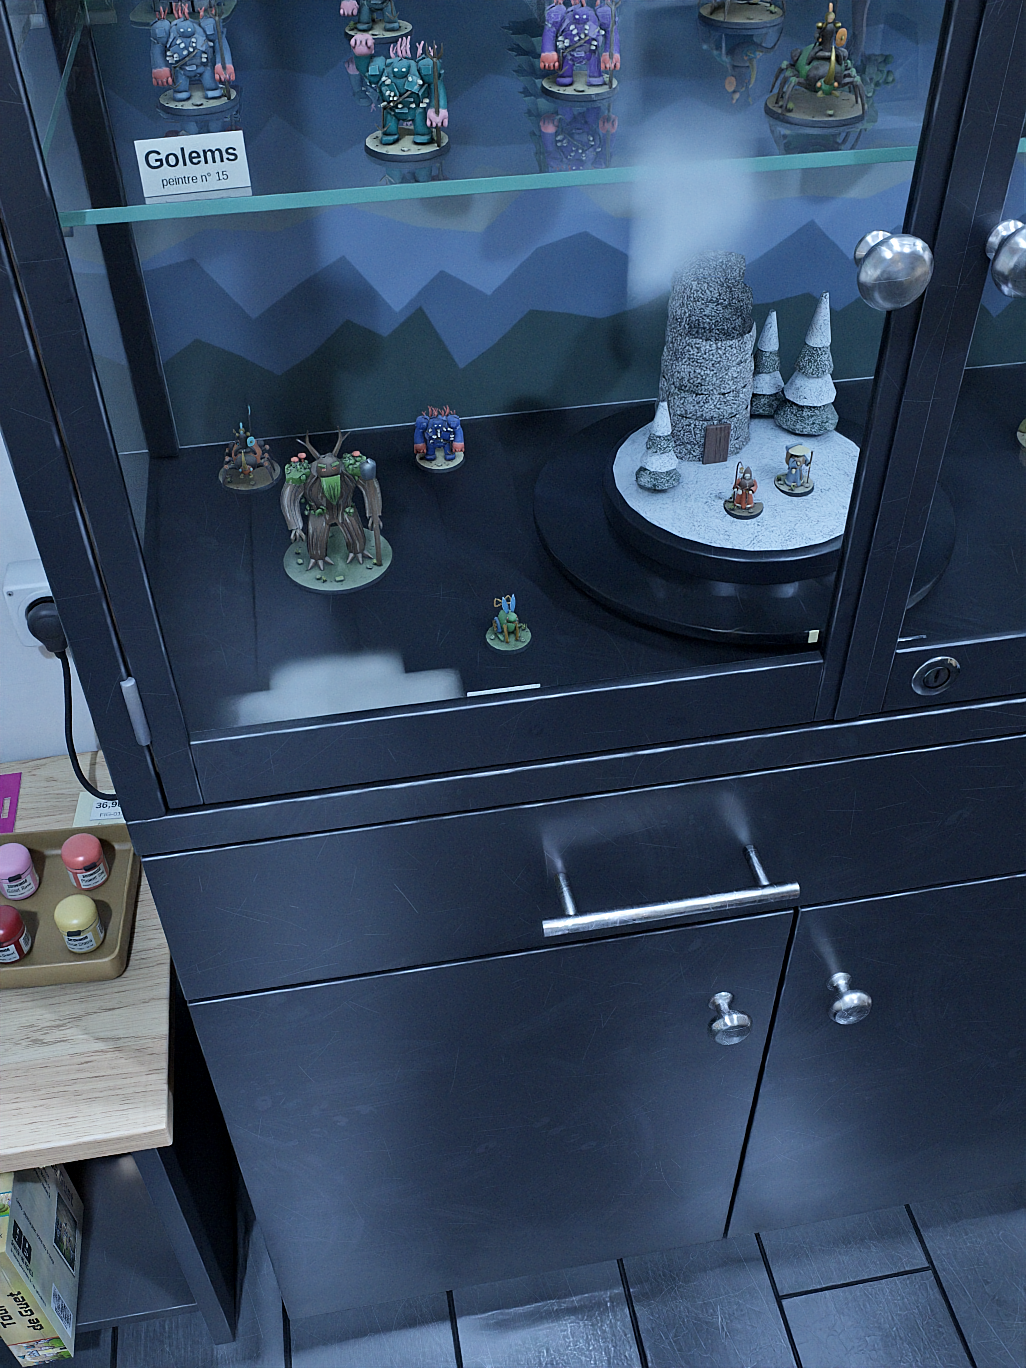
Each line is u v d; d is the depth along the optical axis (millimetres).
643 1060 1003
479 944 865
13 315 526
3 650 1159
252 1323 1273
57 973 1026
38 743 1239
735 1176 1168
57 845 1139
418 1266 1174
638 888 856
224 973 837
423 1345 1256
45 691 1199
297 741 715
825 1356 1244
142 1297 1216
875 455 655
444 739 734
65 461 576
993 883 928
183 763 710
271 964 840
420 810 767
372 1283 1180
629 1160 1110
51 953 1060
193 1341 1260
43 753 1249
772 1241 1329
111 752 693
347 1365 1242
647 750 770
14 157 487
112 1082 974
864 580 707
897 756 814
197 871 768
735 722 769
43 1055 992
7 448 565
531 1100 1013
